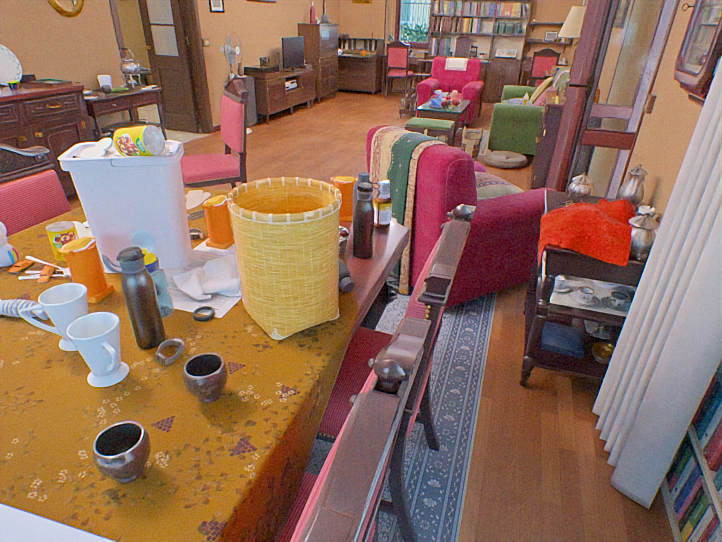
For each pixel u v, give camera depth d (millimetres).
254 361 1047
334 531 490
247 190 1138
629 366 1673
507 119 5432
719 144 1283
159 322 1066
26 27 3771
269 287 1054
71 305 1009
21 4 3703
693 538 1430
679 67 1751
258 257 1022
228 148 3647
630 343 1688
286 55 7262
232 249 1531
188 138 6000
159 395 947
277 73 6814
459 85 7379
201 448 836
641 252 1672
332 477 542
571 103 3683
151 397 941
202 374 959
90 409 908
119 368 987
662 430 1467
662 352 1406
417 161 2341
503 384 2143
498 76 8896
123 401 929
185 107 6126
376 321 1906
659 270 1540
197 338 1114
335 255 1106
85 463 801
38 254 1462
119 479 769
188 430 870
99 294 1241
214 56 6061
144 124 4751
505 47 8928
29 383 965
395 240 1635
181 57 5800
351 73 9578
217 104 6298
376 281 1386
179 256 1395
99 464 724
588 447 1840
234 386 976
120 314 1191
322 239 1034
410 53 9575
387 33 9624
